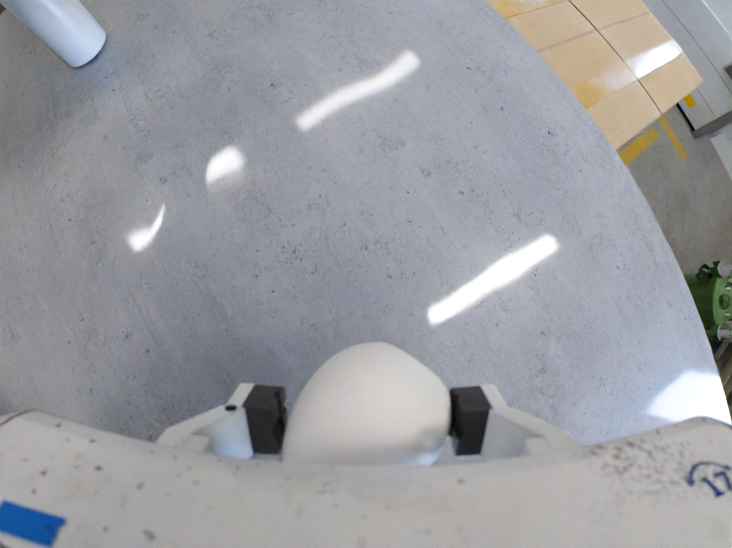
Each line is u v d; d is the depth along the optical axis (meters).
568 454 0.058
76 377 0.267
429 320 0.288
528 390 0.286
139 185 0.287
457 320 0.289
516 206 0.300
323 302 0.286
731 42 0.765
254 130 0.296
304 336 0.283
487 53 0.315
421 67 0.309
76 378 0.267
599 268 0.299
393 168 0.298
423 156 0.300
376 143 0.299
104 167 0.287
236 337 0.280
